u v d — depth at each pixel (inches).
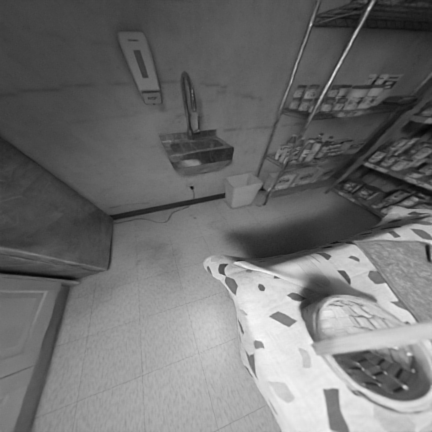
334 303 9.56
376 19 28.50
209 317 34.86
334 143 49.44
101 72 24.69
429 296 10.28
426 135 47.95
